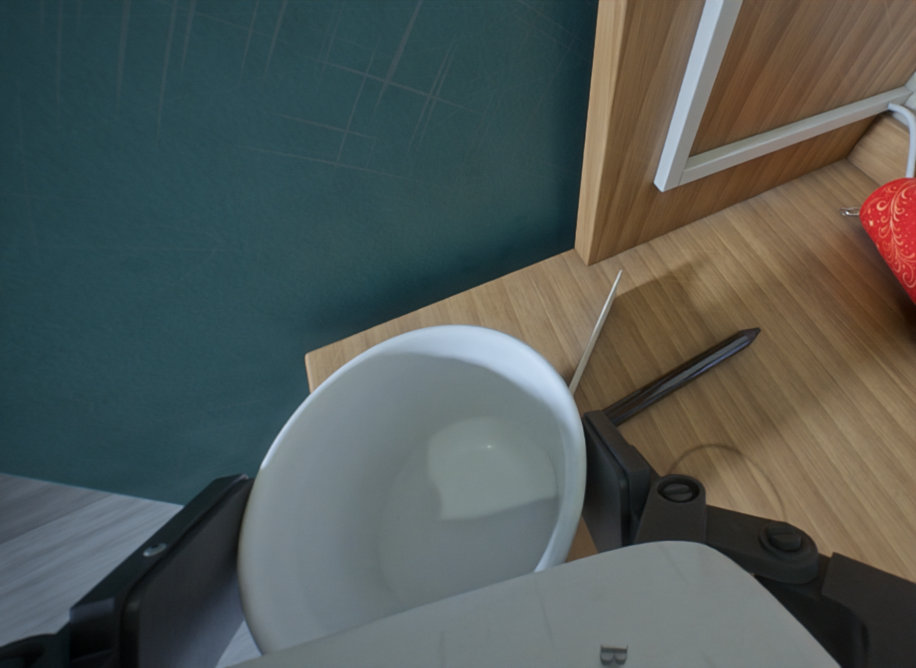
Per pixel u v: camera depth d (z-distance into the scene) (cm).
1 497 72.7
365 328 25.8
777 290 27.7
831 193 35.2
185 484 27.4
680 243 29.2
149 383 20.1
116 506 74.1
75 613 6.0
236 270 18.3
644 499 9.2
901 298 28.8
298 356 24.4
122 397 19.8
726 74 20.1
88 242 14.5
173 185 14.6
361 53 14.8
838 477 20.8
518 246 28.2
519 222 26.4
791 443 21.5
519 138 21.5
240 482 9.5
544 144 22.7
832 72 25.7
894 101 32.5
